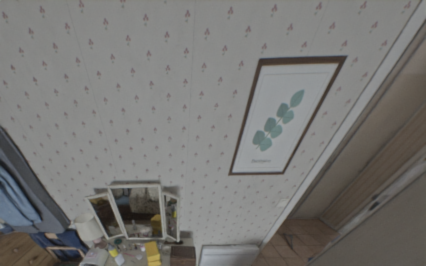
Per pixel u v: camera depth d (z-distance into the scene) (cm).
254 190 98.5
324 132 72.7
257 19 49.2
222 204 107.9
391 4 45.0
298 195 98.7
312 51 53.8
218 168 88.5
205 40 53.2
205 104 66.9
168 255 118.6
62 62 58.4
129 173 93.0
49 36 53.4
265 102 64.9
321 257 151.5
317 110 65.4
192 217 118.5
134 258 117.3
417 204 88.3
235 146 79.3
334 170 212.3
